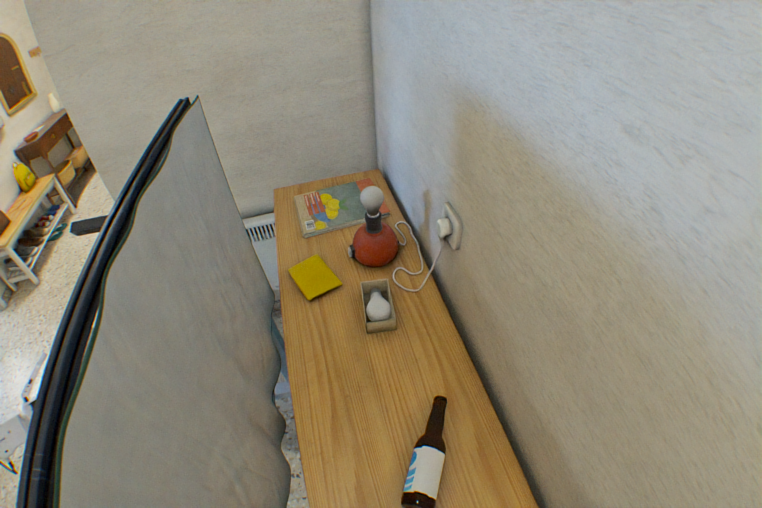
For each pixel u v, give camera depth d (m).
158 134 0.443
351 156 1.364
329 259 0.991
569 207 0.373
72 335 0.205
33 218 2.341
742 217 0.176
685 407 0.240
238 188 1.315
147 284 0.314
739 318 0.186
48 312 1.835
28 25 2.118
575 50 0.296
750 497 0.156
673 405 0.254
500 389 0.662
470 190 0.627
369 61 1.116
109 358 0.218
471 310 0.745
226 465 0.372
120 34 0.802
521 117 0.421
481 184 0.579
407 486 0.523
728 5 0.137
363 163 1.402
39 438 0.146
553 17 0.308
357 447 0.625
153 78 0.933
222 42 0.934
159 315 0.331
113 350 0.226
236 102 1.084
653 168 0.248
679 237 0.235
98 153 1.023
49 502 0.128
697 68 0.181
